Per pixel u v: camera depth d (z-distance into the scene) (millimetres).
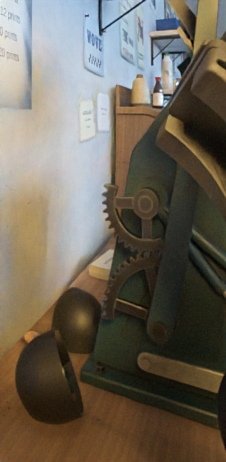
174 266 415
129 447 401
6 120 652
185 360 468
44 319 720
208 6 405
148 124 1203
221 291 435
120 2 1423
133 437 416
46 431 432
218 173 187
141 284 511
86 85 1040
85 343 601
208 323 454
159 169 506
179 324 475
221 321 444
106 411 463
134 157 527
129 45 1549
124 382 494
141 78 1330
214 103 163
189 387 462
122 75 1440
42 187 782
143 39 1879
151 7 2166
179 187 417
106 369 526
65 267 905
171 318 412
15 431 432
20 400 490
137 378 500
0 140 634
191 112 198
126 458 386
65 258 904
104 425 438
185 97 193
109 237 1283
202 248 455
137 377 503
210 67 154
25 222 714
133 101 1325
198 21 411
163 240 453
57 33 856
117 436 419
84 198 1027
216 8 400
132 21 1624
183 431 419
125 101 1337
